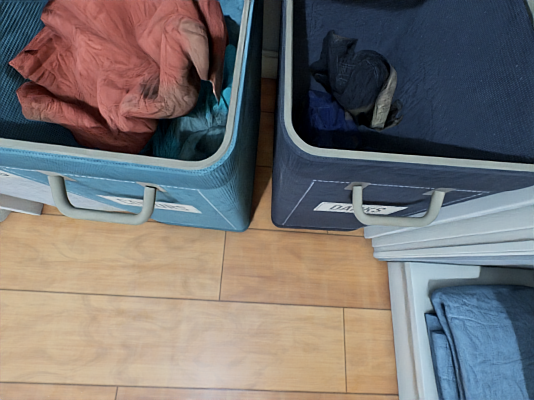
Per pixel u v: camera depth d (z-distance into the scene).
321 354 0.544
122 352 0.516
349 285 0.590
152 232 0.589
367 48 0.504
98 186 0.244
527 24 0.233
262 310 0.560
